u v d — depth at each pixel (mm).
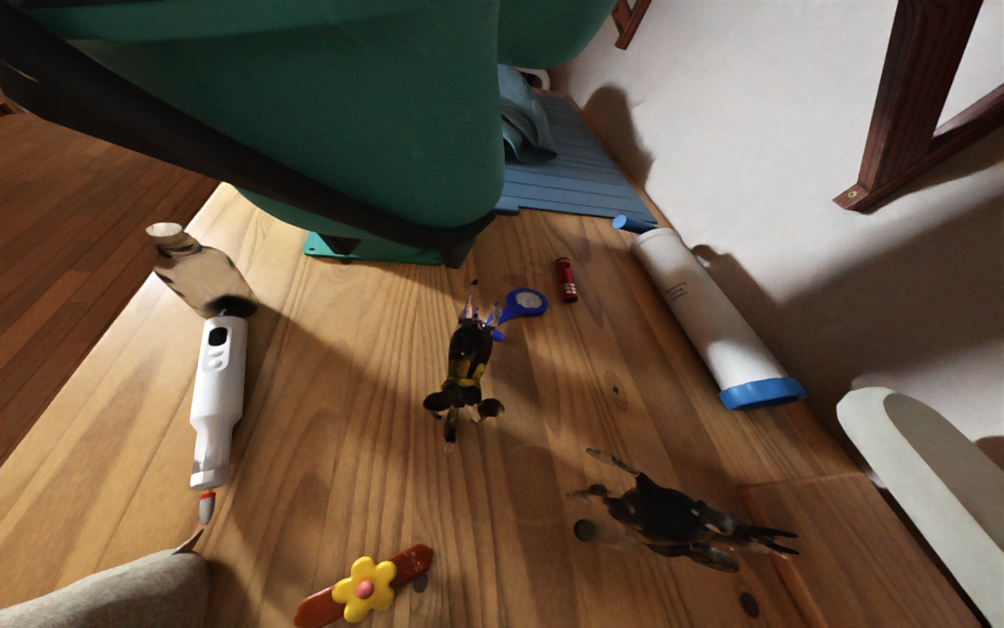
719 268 457
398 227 73
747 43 438
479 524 210
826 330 337
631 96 669
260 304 280
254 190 68
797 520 242
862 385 308
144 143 57
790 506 248
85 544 168
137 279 1164
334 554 186
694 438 286
